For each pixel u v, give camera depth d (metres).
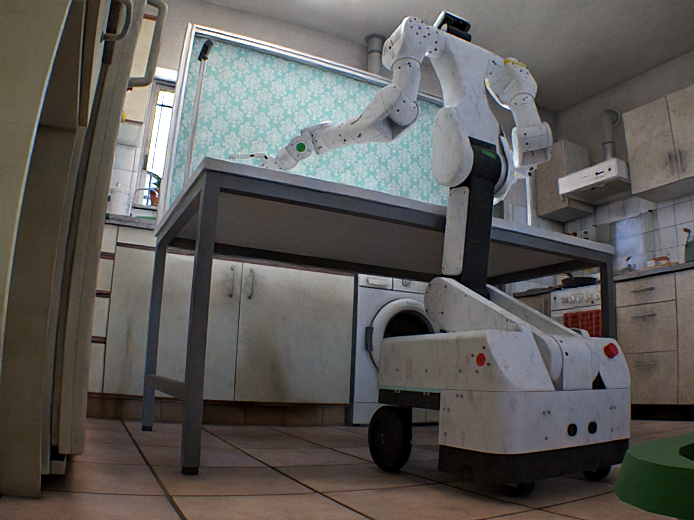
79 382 0.989
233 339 2.509
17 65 0.439
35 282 0.924
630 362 3.077
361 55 3.809
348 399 2.718
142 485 1.093
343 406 2.722
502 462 1.095
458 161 1.583
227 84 2.428
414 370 1.396
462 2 3.258
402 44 1.603
